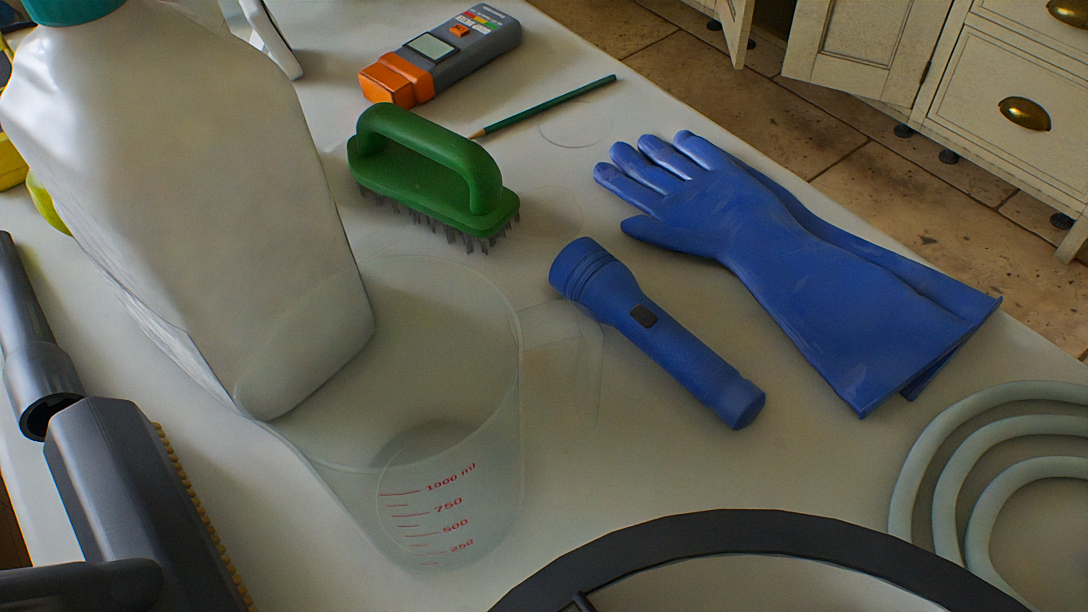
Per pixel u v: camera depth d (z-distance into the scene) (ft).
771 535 1.079
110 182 1.106
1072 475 1.447
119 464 1.367
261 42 2.345
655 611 1.100
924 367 1.584
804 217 1.931
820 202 1.975
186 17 1.258
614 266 1.682
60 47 1.153
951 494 1.419
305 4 2.719
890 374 1.574
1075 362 1.637
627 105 2.266
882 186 5.470
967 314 1.702
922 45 4.933
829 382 1.588
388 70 2.278
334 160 2.166
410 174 1.935
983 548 1.352
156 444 1.484
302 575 1.417
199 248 1.238
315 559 1.435
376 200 2.053
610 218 1.971
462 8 2.652
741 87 6.273
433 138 1.777
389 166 1.959
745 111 6.073
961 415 1.524
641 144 2.089
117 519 1.297
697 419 1.589
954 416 1.521
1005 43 4.535
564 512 1.473
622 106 2.264
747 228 1.855
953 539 1.365
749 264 1.780
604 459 1.541
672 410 1.605
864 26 5.053
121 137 1.115
